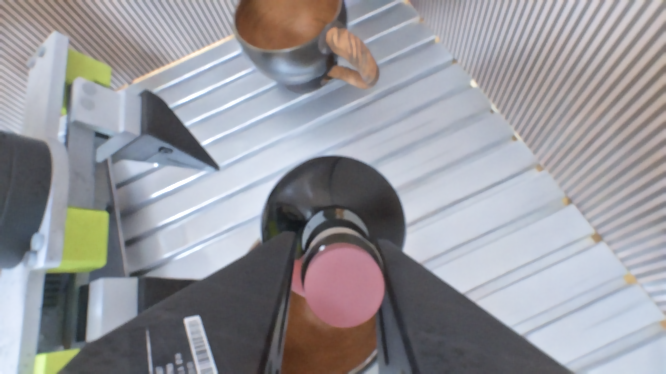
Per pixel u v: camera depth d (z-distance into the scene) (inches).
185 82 18.28
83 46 16.52
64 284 12.87
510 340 2.31
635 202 10.01
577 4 9.02
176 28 17.53
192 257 14.35
